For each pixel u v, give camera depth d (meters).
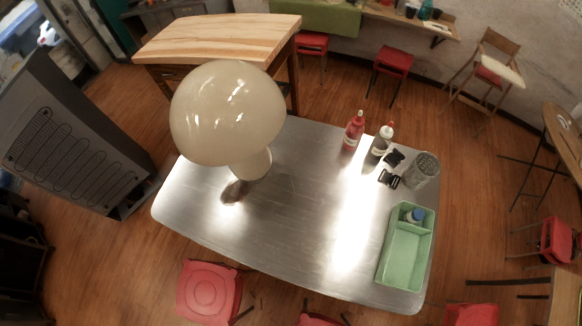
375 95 1.901
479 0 1.006
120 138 1.205
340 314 1.112
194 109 0.361
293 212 0.675
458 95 1.485
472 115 1.786
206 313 0.764
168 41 0.957
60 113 0.629
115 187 1.167
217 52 0.835
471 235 1.279
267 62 0.806
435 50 1.613
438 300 1.110
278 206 0.686
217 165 0.428
